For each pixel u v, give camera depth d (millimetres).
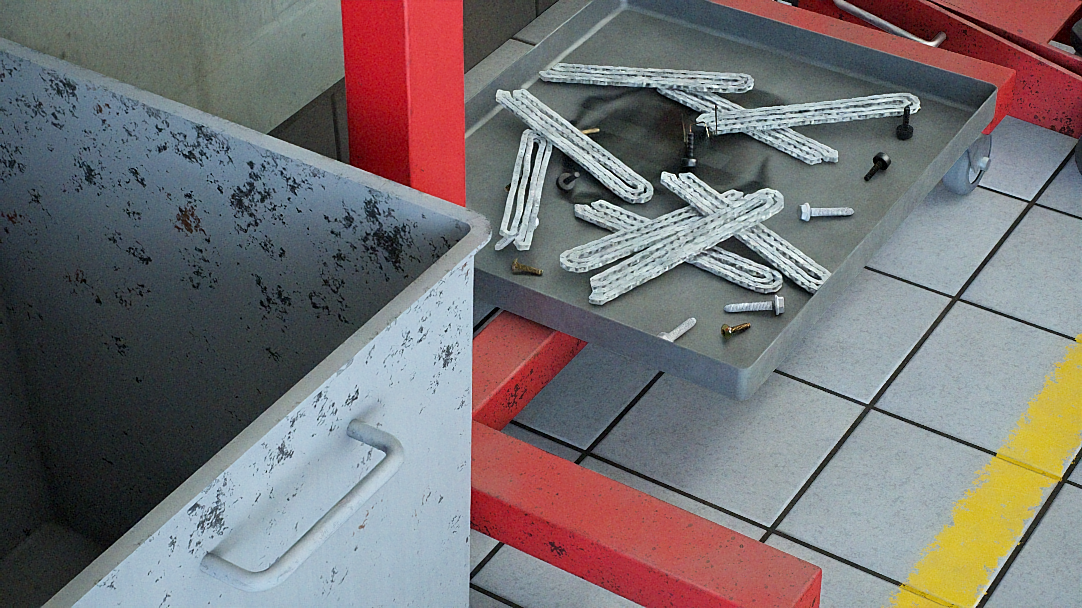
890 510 1824
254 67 2089
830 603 1736
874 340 2016
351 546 1338
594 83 2089
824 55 2109
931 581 1754
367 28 1446
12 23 1775
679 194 1911
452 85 1501
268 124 2141
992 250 2131
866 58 2081
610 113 2054
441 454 1402
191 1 1970
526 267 1841
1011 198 2202
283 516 1247
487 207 1929
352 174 1381
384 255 1395
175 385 1617
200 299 1540
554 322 1774
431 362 1341
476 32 2421
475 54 2435
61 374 1704
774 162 1977
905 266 2110
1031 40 2248
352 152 1517
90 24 1859
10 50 1524
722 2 2234
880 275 2100
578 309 1747
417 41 1441
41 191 1587
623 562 1570
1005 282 2085
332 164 1391
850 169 1964
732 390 1693
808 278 1812
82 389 1697
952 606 1732
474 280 1804
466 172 1977
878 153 1955
